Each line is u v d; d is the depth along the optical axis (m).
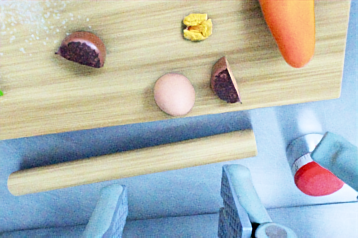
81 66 0.382
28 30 0.360
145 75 0.384
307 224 0.506
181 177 0.514
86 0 0.337
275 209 0.538
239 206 0.139
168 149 0.448
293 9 0.283
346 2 0.323
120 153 0.470
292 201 0.530
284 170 0.491
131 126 0.460
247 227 0.128
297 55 0.298
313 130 0.445
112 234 0.144
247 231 0.128
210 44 0.356
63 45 0.334
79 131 0.471
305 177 0.414
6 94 0.412
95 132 0.471
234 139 0.428
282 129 0.447
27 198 0.566
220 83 0.350
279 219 0.523
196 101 0.400
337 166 0.182
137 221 0.578
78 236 0.579
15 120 0.435
